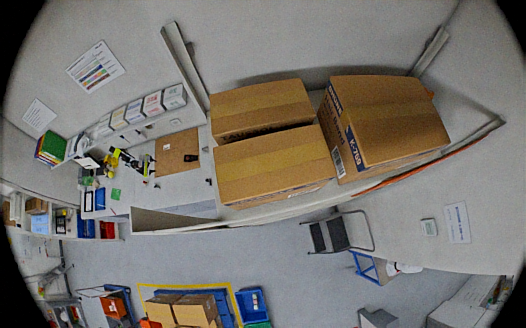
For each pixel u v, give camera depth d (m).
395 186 1.022
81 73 0.640
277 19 0.388
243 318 1.627
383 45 0.502
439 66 0.488
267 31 0.420
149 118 1.066
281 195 0.446
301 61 0.551
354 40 0.481
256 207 0.539
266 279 1.969
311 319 1.747
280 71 0.580
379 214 1.254
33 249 0.951
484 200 0.358
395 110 0.421
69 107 0.788
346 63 0.586
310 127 0.425
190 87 0.499
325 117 0.563
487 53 0.221
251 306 1.832
